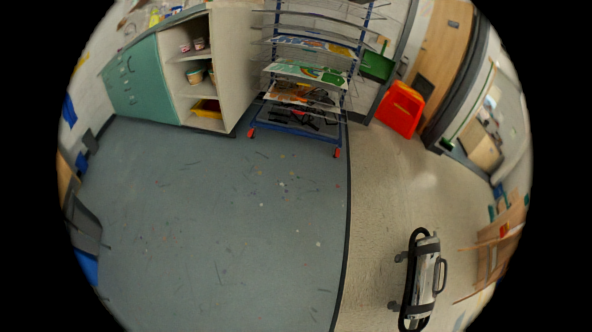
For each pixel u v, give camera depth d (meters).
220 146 0.949
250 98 1.074
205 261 0.529
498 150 0.957
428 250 0.433
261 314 0.420
